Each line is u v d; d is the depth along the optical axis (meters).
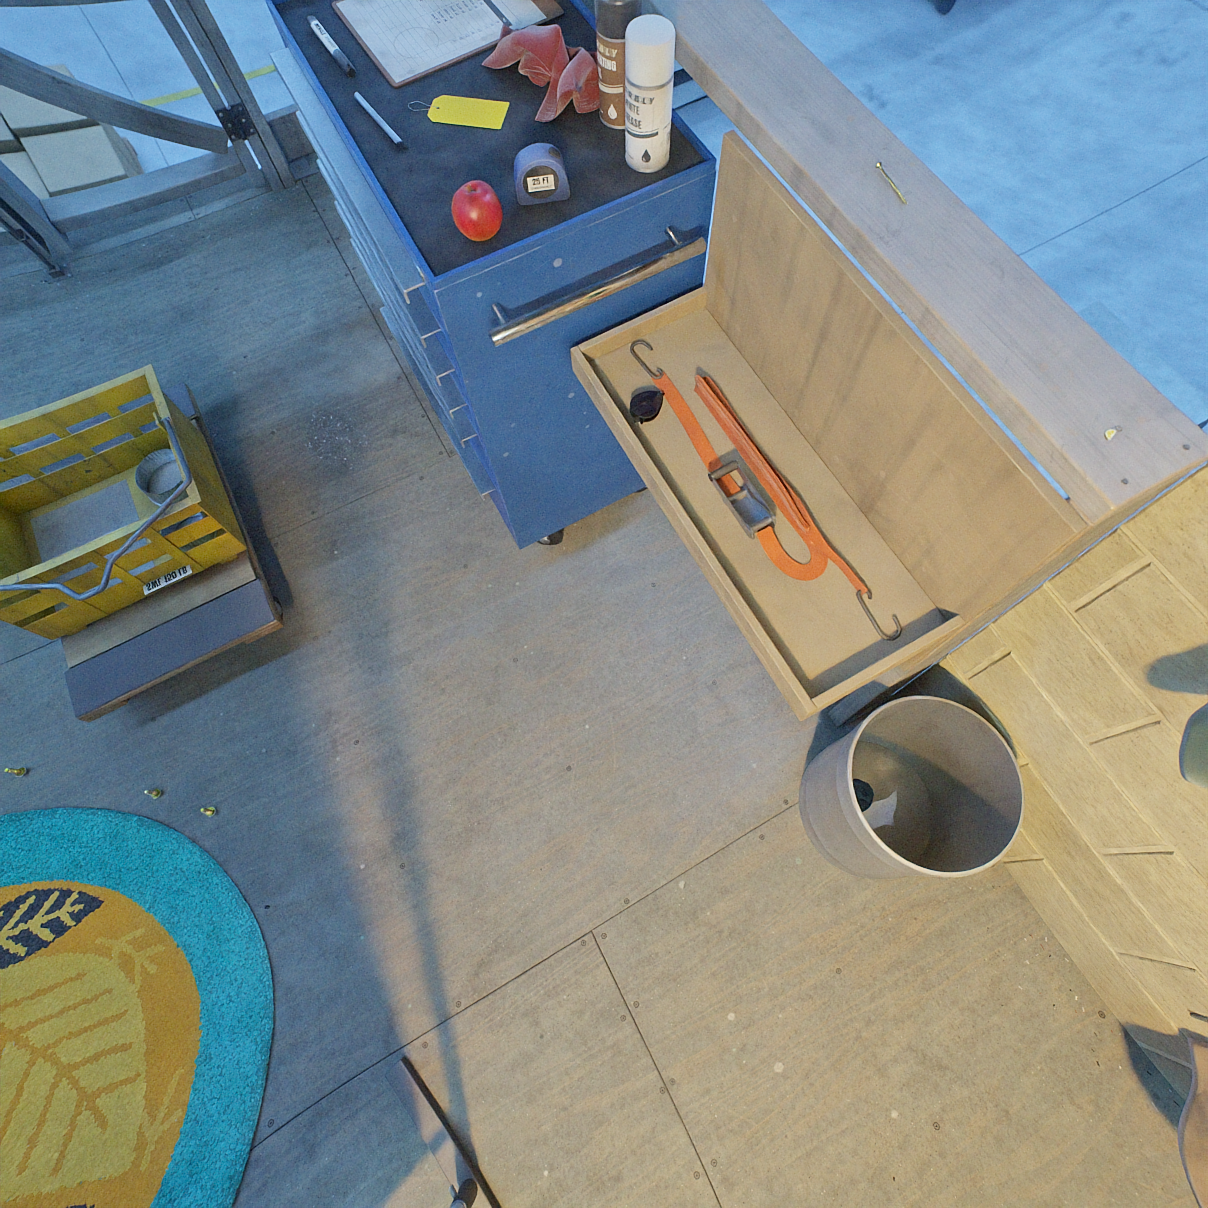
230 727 1.755
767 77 0.998
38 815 1.678
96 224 2.391
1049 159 6.873
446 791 1.687
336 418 2.089
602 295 1.097
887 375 0.934
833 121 0.962
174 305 2.261
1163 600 0.911
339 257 2.322
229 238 2.363
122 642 1.682
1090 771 1.189
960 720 1.360
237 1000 1.524
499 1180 1.412
